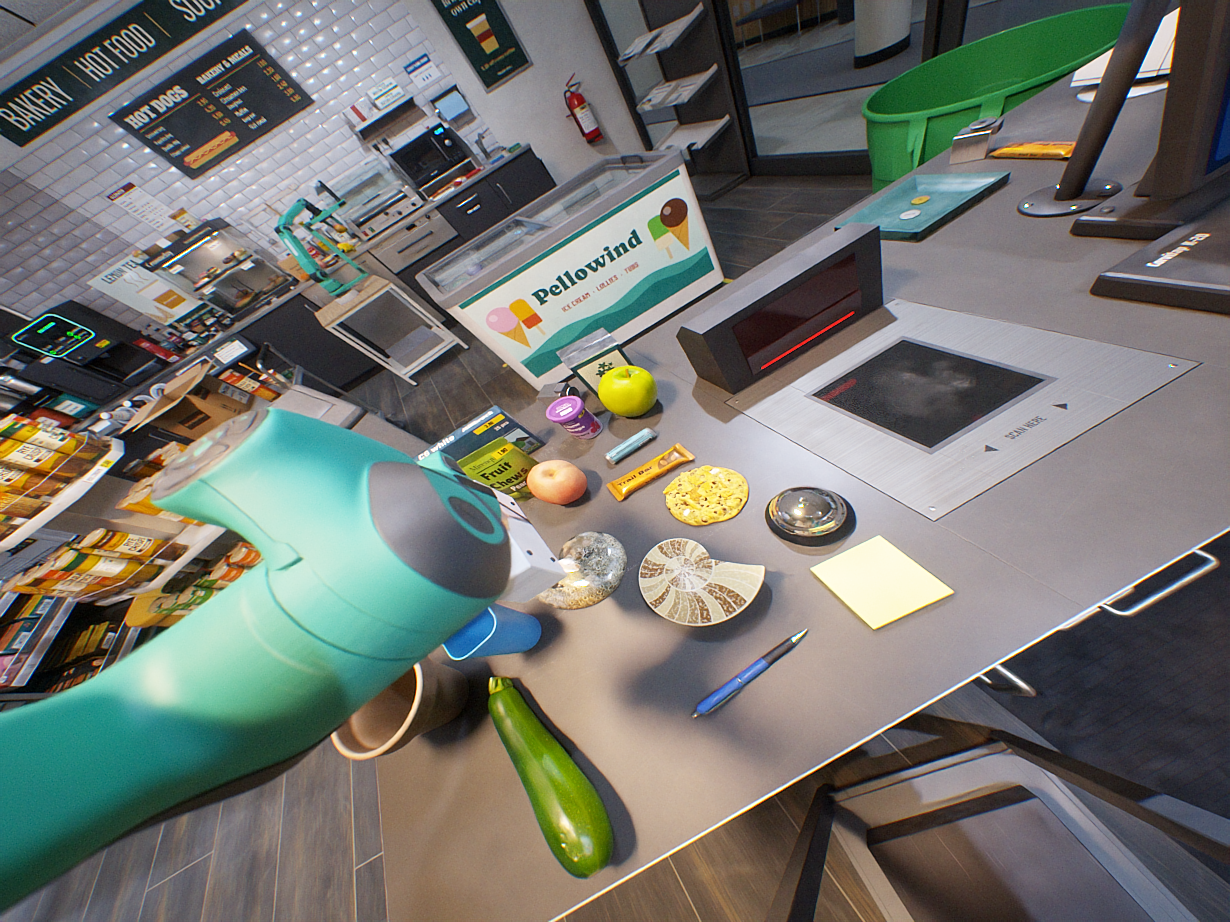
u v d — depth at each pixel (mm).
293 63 2714
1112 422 382
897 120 1248
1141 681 831
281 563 165
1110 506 344
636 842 330
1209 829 319
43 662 2030
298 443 193
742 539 455
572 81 3367
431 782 424
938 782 764
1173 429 360
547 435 720
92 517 1413
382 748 369
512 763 405
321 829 1317
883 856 675
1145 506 335
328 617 157
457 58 3011
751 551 443
